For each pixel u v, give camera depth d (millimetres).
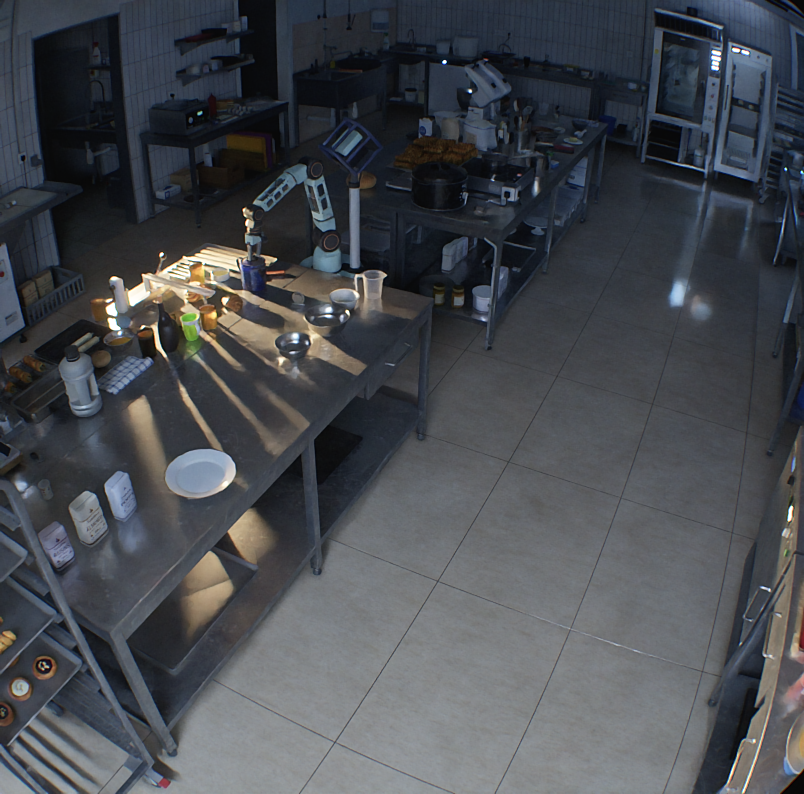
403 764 2406
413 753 2446
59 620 1655
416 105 9573
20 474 2393
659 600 3018
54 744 2337
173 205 6319
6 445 2416
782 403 3742
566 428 4031
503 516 3469
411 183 4440
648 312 5161
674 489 3613
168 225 6389
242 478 2421
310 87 7831
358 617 2972
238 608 2752
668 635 2855
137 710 2332
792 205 5077
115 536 2179
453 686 2693
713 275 5746
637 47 8175
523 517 3463
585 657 2789
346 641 2869
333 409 2822
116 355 3036
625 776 2310
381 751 2452
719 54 6953
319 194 3517
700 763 2125
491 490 3619
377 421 3742
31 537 1501
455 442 3925
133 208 6356
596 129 6283
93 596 1976
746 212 7142
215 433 2614
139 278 5509
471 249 5440
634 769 2332
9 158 4830
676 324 5029
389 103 10162
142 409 2724
